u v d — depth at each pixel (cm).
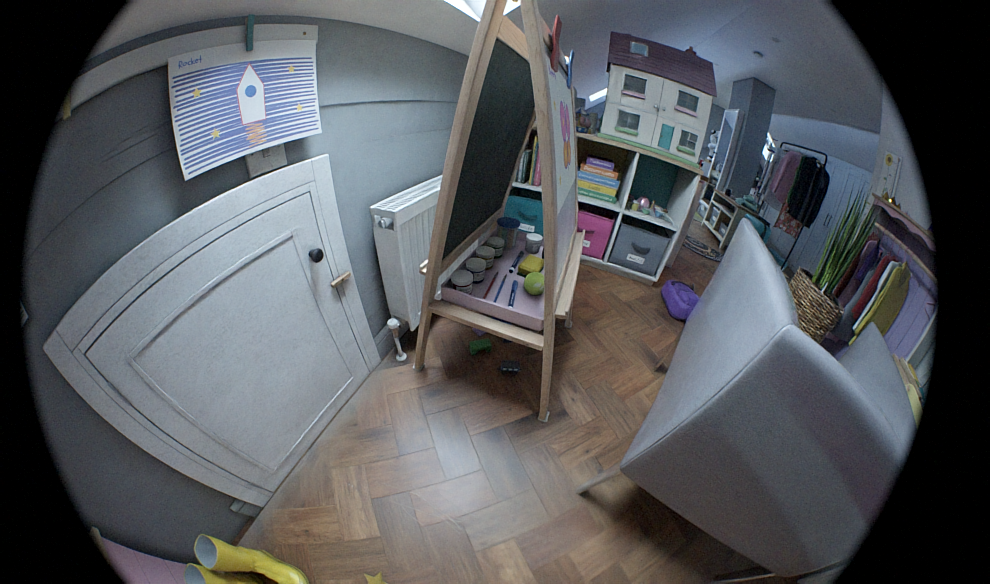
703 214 310.1
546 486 62.6
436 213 50.2
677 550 39.3
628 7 63.8
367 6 31.8
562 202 51.5
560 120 44.0
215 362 34.2
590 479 57.7
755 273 27.2
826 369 10.4
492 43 29.5
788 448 13.7
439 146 89.4
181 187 22.1
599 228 141.0
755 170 203.9
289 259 47.8
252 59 21.4
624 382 91.7
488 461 68.9
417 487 61.0
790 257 220.8
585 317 120.7
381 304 88.8
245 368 41.5
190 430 27.4
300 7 21.9
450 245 64.1
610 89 97.0
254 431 44.4
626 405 83.6
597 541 47.8
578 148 147.7
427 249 84.4
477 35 27.3
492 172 65.7
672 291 124.5
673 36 112.5
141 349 18.4
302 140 41.6
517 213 157.8
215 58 15.4
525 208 153.7
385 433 73.2
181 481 22.9
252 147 30.4
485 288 74.2
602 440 73.5
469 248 118.8
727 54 125.4
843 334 48.0
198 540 17.3
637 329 115.3
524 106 60.4
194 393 29.3
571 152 63.1
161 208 19.7
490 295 71.9
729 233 201.6
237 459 38.7
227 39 15.1
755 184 382.1
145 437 16.6
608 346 106.5
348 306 70.7
